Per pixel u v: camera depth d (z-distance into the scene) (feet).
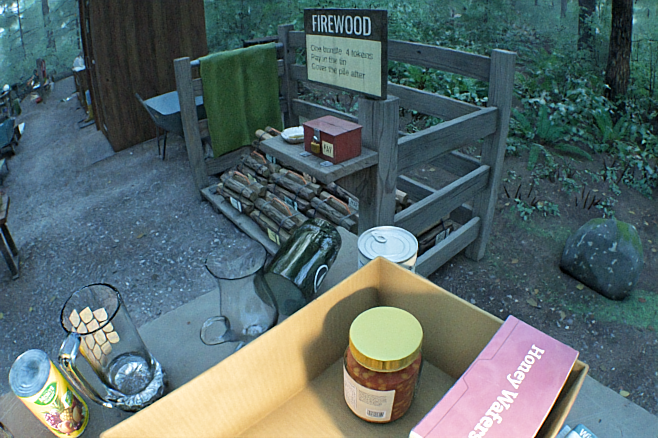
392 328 1.169
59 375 1.104
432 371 1.477
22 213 8.934
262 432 1.254
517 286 6.266
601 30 22.610
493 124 5.416
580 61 25.173
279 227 6.558
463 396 0.790
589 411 1.196
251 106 8.867
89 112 16.507
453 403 0.777
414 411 1.322
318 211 7.266
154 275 6.719
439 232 6.511
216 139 8.597
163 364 1.515
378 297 1.575
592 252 5.750
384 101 3.542
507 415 0.731
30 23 55.565
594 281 5.889
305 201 7.483
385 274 1.482
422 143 4.361
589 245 5.768
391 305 1.535
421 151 4.410
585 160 10.834
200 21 12.181
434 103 6.352
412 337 1.134
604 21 22.903
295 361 1.323
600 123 11.953
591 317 5.436
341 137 3.452
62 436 1.068
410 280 1.394
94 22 9.461
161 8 10.921
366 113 3.681
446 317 1.334
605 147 11.580
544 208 8.232
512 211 8.287
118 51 10.605
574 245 6.129
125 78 11.247
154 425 0.924
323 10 3.488
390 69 19.596
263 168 8.255
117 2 9.683
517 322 0.966
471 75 5.560
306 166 3.608
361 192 3.997
